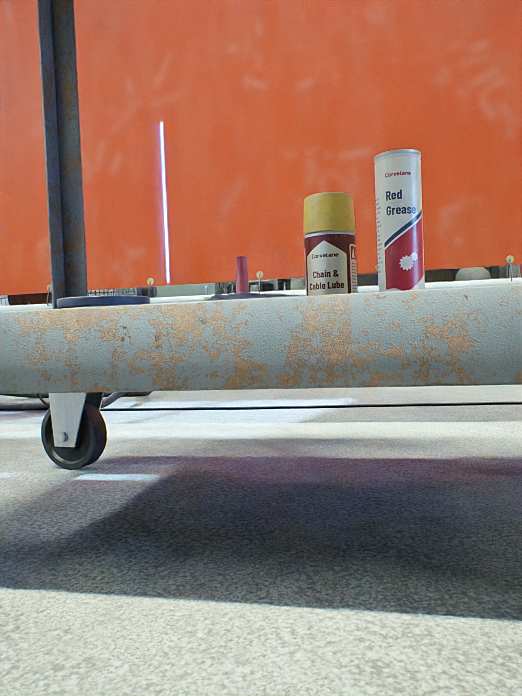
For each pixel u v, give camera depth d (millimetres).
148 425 1193
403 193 643
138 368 392
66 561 484
